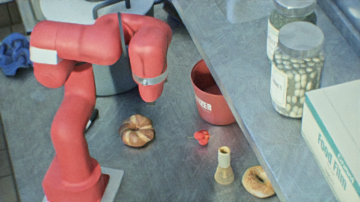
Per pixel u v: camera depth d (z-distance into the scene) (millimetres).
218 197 1959
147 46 1510
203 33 1567
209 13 1614
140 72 1551
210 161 2049
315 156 1302
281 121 1377
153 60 1523
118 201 1963
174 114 2183
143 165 2048
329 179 1257
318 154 1284
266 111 1397
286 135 1352
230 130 2128
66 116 1777
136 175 2024
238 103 1415
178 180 2006
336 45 1522
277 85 1343
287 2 1363
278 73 1322
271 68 1481
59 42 1554
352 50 1509
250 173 1968
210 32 1568
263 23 1582
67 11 2096
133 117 2143
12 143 2127
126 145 2104
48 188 1912
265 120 1380
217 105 2071
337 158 1197
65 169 1858
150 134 2091
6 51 2390
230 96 1430
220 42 1544
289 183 1273
